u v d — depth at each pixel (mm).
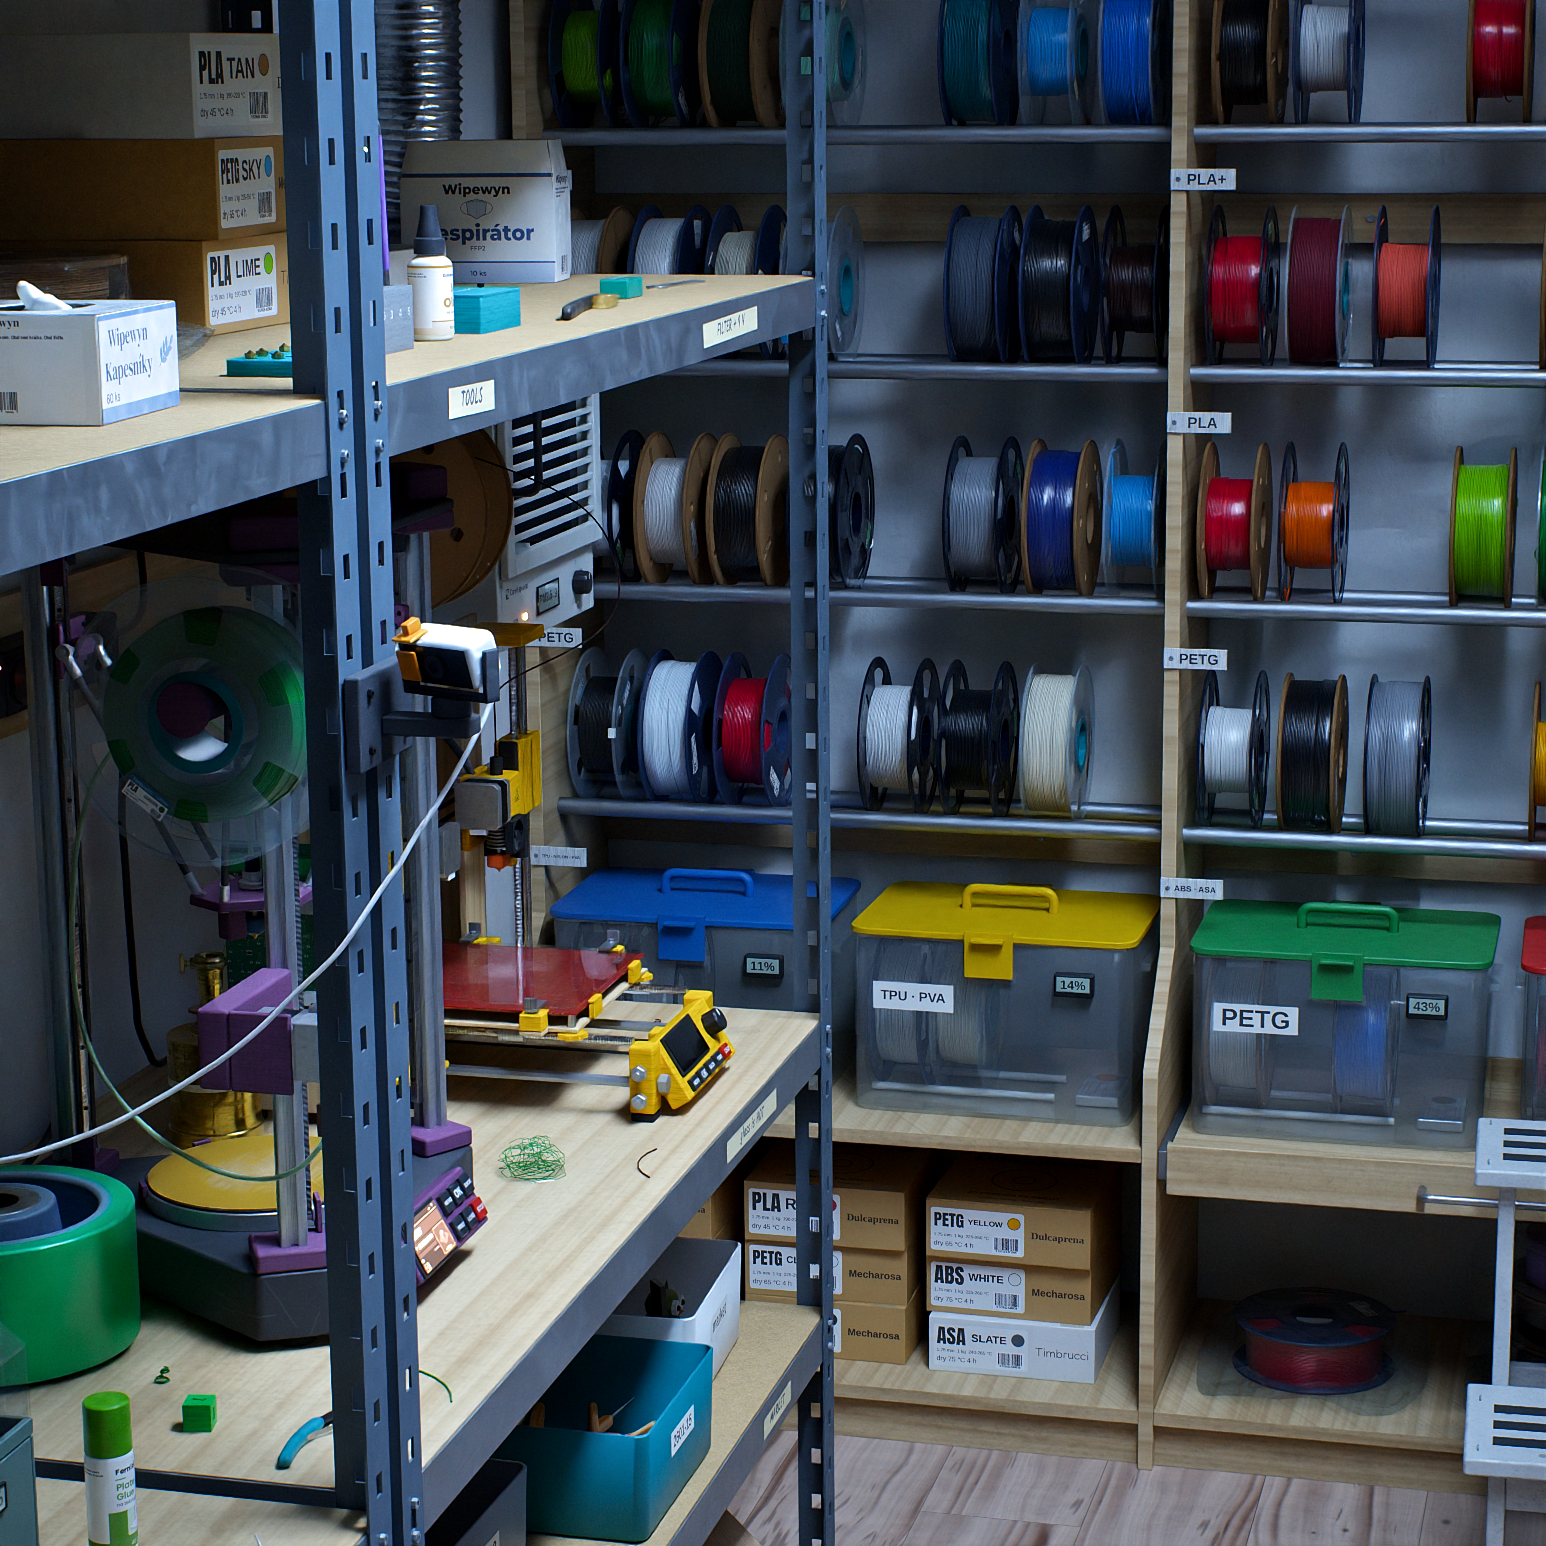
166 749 2280
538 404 2401
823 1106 3338
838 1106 4159
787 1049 3228
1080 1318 4130
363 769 2062
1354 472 4159
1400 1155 3951
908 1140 4056
